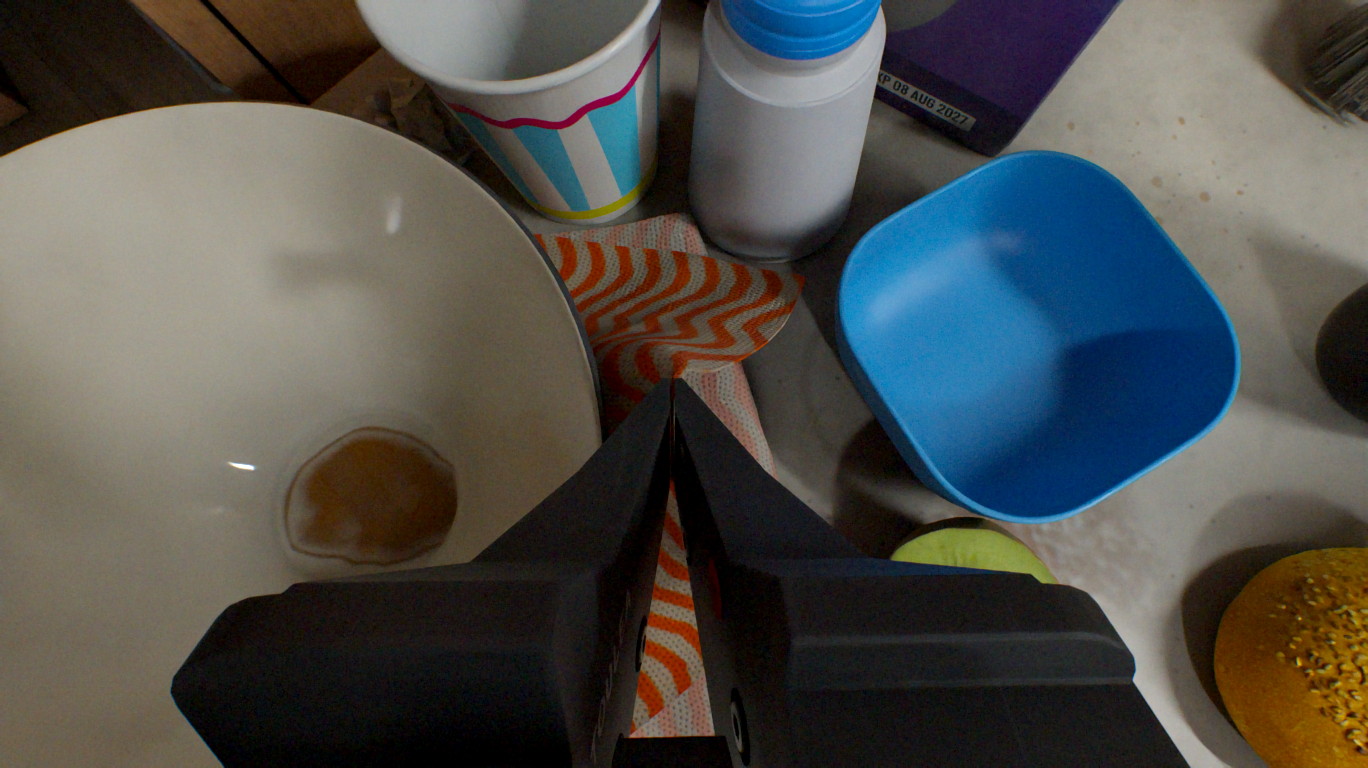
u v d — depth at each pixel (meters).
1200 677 0.204
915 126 0.246
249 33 0.264
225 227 0.175
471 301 0.174
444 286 0.178
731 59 0.158
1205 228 0.235
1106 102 0.247
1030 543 0.212
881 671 0.050
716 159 0.191
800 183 0.188
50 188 0.159
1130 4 0.255
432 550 0.208
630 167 0.212
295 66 0.287
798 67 0.150
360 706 0.050
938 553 0.177
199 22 0.250
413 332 0.195
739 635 0.071
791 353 0.228
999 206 0.216
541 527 0.078
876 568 0.060
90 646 0.170
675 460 0.115
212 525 0.199
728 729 0.084
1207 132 0.243
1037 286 0.224
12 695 0.157
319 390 0.211
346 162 0.162
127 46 1.129
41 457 0.174
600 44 0.226
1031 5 0.181
